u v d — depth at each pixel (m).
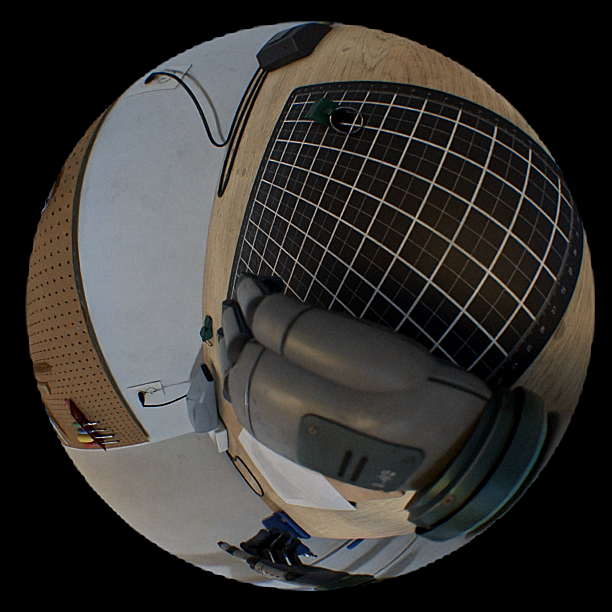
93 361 0.276
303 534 0.320
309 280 0.178
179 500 0.399
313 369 0.064
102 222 0.210
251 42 0.116
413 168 0.099
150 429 0.520
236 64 0.163
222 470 0.594
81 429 0.232
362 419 0.053
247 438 0.382
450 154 0.079
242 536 0.361
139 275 0.318
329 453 0.057
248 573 0.166
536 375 0.060
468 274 0.090
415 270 0.113
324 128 0.137
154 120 0.167
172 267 0.363
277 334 0.068
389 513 0.140
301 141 0.158
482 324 0.087
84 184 0.136
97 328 0.282
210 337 0.414
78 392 0.246
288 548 0.128
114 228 0.235
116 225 0.236
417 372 0.053
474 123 0.057
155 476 0.434
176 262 0.364
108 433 0.355
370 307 0.140
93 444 0.265
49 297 0.141
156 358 0.433
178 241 0.344
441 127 0.075
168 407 0.537
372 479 0.052
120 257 0.271
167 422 0.565
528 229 0.057
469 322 0.092
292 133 0.165
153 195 0.260
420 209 0.103
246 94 0.229
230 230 0.289
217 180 0.326
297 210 0.176
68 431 0.184
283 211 0.190
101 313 0.280
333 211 0.149
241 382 0.075
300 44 0.093
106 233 0.227
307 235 0.172
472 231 0.083
